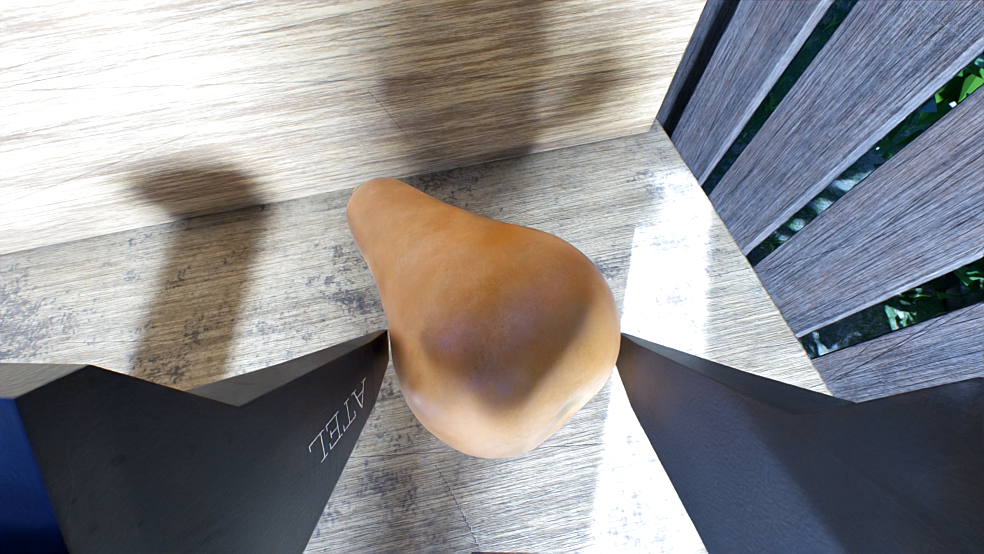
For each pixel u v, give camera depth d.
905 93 0.261
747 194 0.420
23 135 0.211
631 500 0.190
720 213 0.468
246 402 0.055
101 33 0.177
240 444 0.054
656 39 0.240
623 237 0.266
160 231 0.290
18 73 0.184
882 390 0.318
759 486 0.058
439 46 0.216
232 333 0.246
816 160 0.334
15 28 0.168
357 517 0.192
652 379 0.087
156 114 0.216
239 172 0.264
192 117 0.222
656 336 0.230
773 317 0.232
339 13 0.191
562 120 0.283
